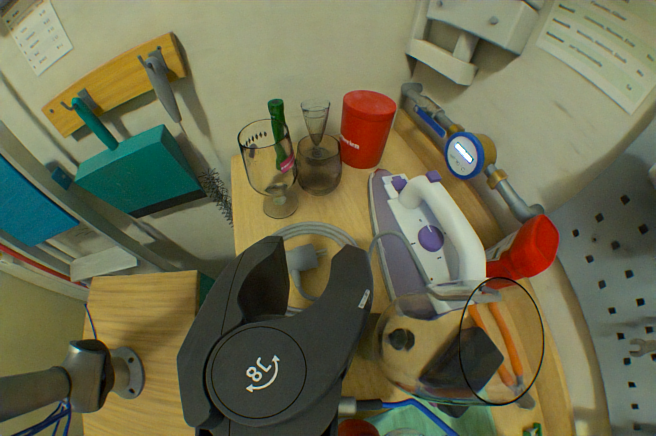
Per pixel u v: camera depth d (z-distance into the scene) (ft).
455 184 1.122
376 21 0.847
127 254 1.494
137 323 0.939
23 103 0.370
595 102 0.257
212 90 0.985
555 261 0.564
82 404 0.360
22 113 0.399
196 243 2.330
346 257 0.402
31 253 0.867
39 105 0.458
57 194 0.706
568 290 0.489
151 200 1.315
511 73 0.556
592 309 0.337
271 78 1.045
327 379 0.191
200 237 2.247
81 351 0.479
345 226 1.119
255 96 1.115
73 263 1.372
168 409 0.691
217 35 0.733
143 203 1.305
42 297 1.764
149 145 0.883
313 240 1.076
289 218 1.148
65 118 0.597
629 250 0.207
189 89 0.923
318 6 0.734
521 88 0.543
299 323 0.257
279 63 0.977
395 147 1.484
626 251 0.218
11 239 0.653
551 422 0.358
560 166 0.485
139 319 0.955
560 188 0.506
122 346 0.843
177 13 0.558
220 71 0.907
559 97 0.392
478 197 0.987
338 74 1.127
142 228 1.756
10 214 0.538
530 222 0.532
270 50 0.895
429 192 0.688
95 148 0.900
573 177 0.436
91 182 0.872
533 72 0.453
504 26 0.394
